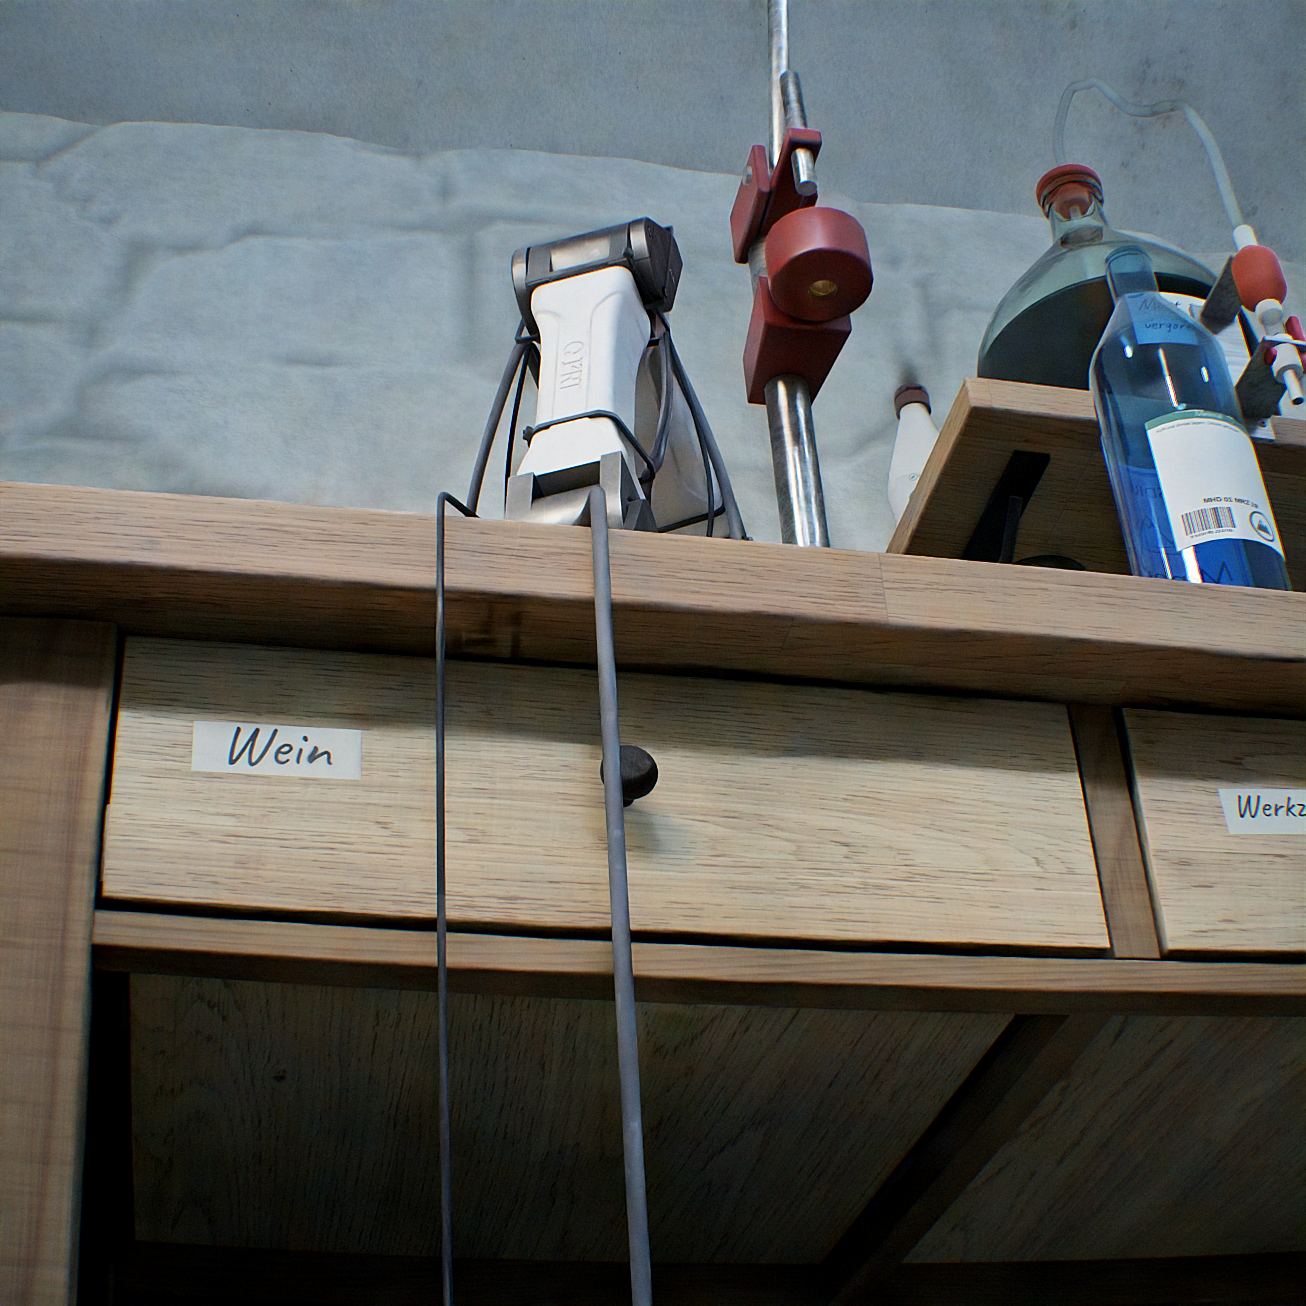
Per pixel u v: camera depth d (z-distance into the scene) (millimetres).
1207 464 1162
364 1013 1027
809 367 1457
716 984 944
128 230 1930
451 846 948
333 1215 1244
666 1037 1065
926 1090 1139
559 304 1339
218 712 963
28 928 875
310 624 984
